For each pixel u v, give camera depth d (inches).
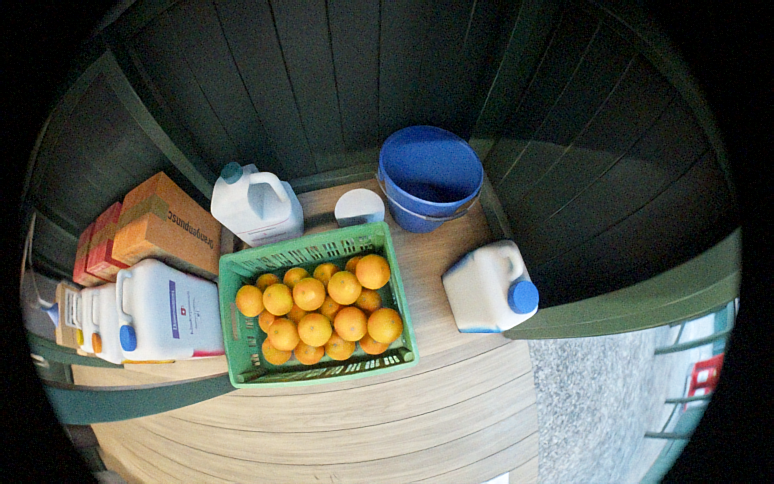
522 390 23.20
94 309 10.23
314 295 18.68
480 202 31.61
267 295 18.53
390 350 21.38
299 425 21.78
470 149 20.00
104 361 13.11
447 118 22.58
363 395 23.53
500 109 18.96
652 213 6.92
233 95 13.85
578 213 14.59
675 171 3.99
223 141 18.01
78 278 10.22
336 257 24.10
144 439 15.26
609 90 7.02
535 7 6.41
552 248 18.83
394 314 17.98
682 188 3.70
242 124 17.14
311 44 12.00
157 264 13.57
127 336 9.37
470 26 11.53
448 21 11.23
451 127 24.06
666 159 4.51
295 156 23.63
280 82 14.50
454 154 21.92
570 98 11.14
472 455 20.27
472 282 16.95
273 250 18.75
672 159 3.96
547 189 17.88
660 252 6.52
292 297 19.60
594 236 13.23
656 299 4.97
